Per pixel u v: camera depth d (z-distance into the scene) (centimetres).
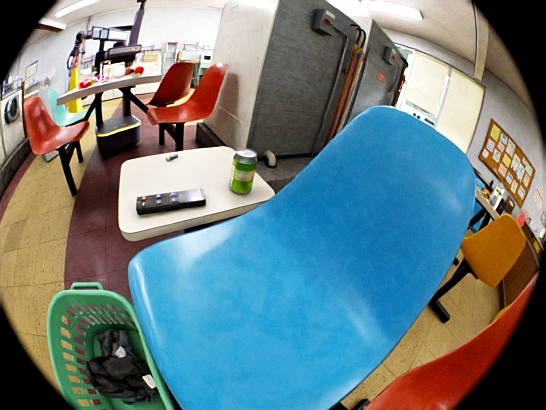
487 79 84.7
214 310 29.1
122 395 16.2
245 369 21.0
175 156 63.7
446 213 20.0
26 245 38.6
